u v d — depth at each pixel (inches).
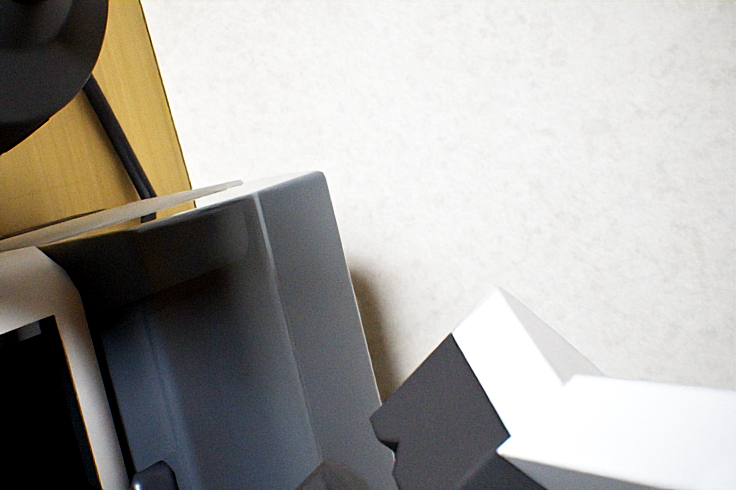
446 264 19.22
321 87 19.51
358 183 19.60
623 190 17.68
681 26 16.79
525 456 3.48
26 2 7.82
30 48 8.11
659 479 3.04
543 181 18.19
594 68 17.47
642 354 18.11
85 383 12.49
